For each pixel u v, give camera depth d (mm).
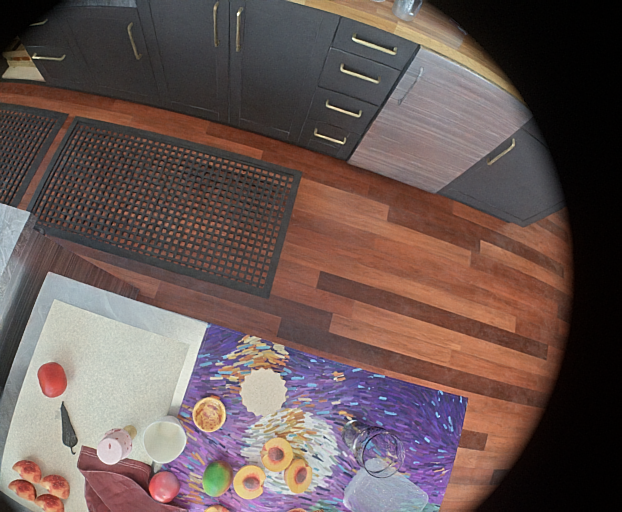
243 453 623
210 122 1733
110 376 641
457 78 910
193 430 628
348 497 609
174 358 658
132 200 1595
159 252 1531
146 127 1705
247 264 1536
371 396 663
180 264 1528
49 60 1420
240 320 1480
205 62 1248
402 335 1505
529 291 1605
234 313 1486
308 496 607
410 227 1647
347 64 1057
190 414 636
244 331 1469
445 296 1566
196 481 604
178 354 660
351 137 1430
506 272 1622
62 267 802
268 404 620
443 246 1633
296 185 1659
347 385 667
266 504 600
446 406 665
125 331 665
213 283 1515
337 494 610
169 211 1591
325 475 619
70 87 1619
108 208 1566
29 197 1570
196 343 671
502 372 1484
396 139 1307
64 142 1647
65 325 660
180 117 1732
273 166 1676
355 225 1630
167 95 1513
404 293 1557
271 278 1531
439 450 640
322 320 1501
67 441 591
